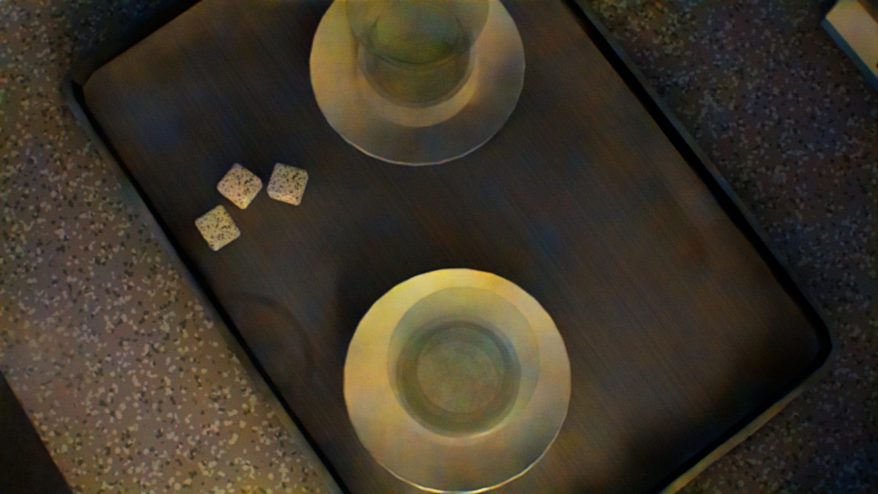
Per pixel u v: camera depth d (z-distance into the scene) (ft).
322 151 1.949
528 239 1.925
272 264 1.910
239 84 1.969
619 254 1.922
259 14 1.995
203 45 1.982
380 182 1.940
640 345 1.893
